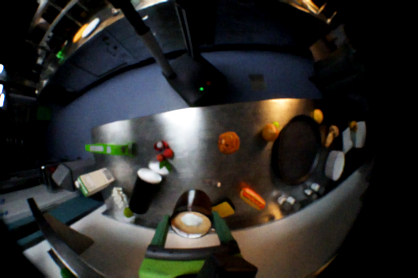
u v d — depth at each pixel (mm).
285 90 1092
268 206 372
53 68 847
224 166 427
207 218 178
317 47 801
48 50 727
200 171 446
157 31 876
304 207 268
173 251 86
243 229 339
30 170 1808
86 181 380
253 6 486
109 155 543
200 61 1073
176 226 189
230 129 425
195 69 1083
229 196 417
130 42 954
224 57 1275
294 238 164
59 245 60
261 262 148
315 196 237
